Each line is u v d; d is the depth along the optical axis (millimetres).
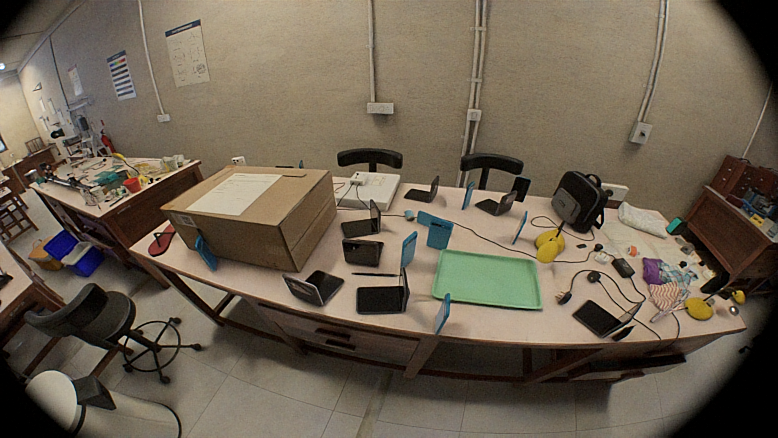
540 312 602
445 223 793
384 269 799
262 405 903
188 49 1745
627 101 1241
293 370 1116
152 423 562
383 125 1872
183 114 2241
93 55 1944
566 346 496
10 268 607
